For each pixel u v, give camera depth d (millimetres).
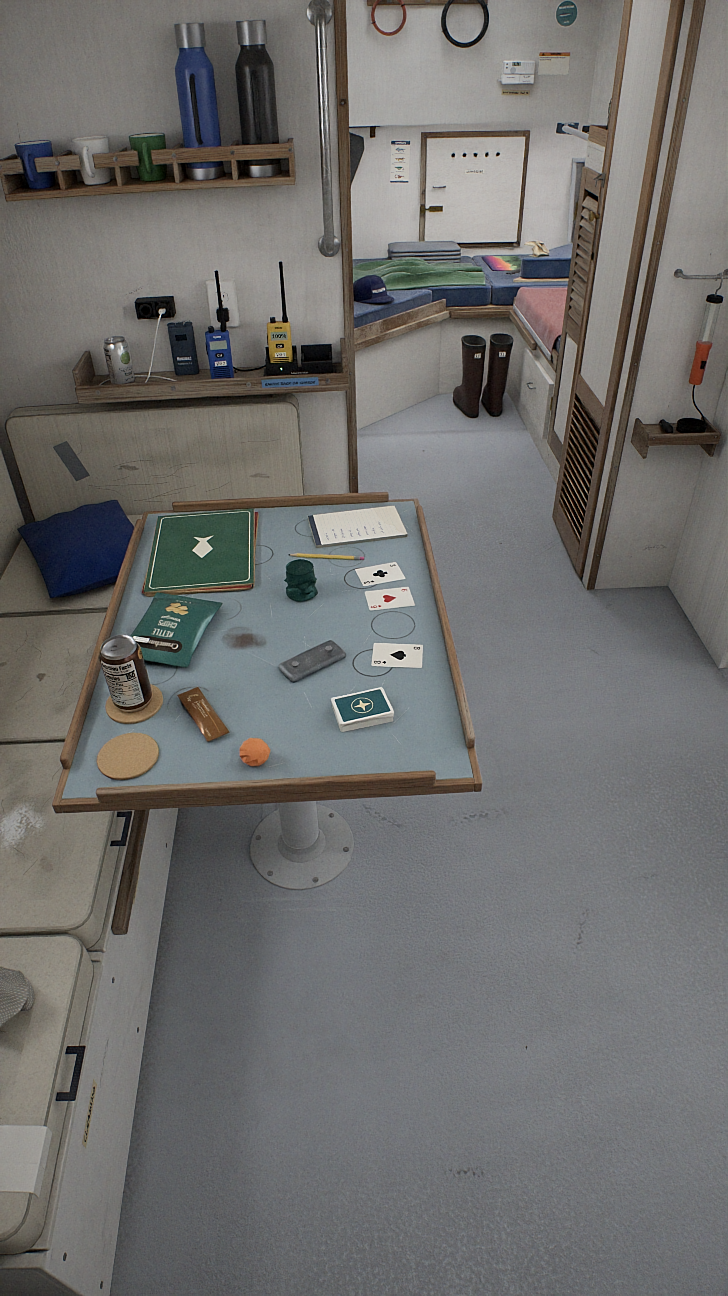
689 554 2553
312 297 2053
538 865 1865
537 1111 1439
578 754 2137
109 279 1993
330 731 1233
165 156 1715
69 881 1341
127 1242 1285
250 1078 1500
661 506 2526
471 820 1974
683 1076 1477
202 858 1904
